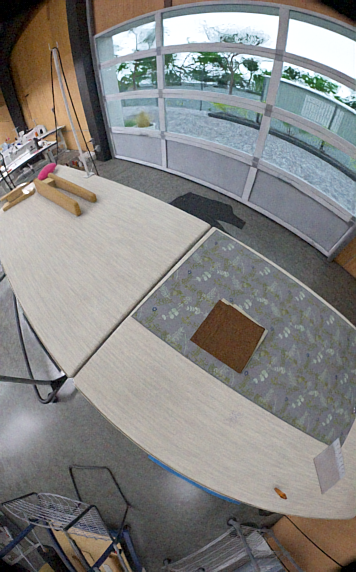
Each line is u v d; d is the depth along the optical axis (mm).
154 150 2201
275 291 603
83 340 531
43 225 778
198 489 842
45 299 593
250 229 1887
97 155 2677
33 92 1839
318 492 249
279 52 407
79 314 569
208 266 647
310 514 195
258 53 509
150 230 726
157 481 880
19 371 1204
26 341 1336
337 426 371
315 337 525
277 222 1934
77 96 1786
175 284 616
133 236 713
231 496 307
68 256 678
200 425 426
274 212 1880
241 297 594
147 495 810
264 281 621
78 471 861
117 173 2468
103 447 994
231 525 572
